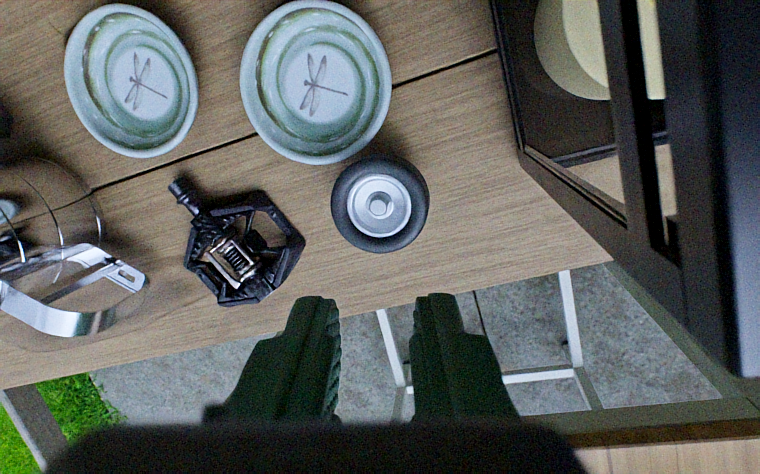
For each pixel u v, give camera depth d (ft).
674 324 1.327
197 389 4.908
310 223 1.043
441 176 0.956
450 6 0.854
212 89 0.988
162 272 1.160
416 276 1.036
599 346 3.925
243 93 0.900
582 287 3.793
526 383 4.163
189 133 1.029
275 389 0.257
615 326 3.844
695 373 3.843
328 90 0.916
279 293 1.116
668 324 1.374
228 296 1.078
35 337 1.311
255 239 1.021
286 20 0.861
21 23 1.022
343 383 4.535
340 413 4.656
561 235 0.948
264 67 0.911
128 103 1.004
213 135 1.020
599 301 3.803
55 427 4.607
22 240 0.925
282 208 1.045
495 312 4.004
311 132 0.945
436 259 1.014
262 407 0.242
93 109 0.998
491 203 0.954
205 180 1.058
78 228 1.063
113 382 5.103
